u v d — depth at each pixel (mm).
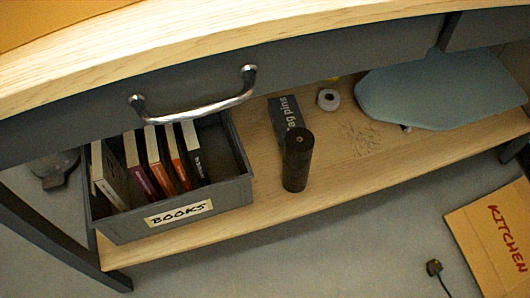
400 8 335
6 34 274
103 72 286
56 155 1089
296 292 994
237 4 312
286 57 405
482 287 957
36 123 351
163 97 393
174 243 817
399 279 1007
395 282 1003
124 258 793
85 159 764
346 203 1141
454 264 1024
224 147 951
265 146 958
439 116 897
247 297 985
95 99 358
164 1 317
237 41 311
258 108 1024
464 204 1132
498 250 1016
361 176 912
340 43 412
